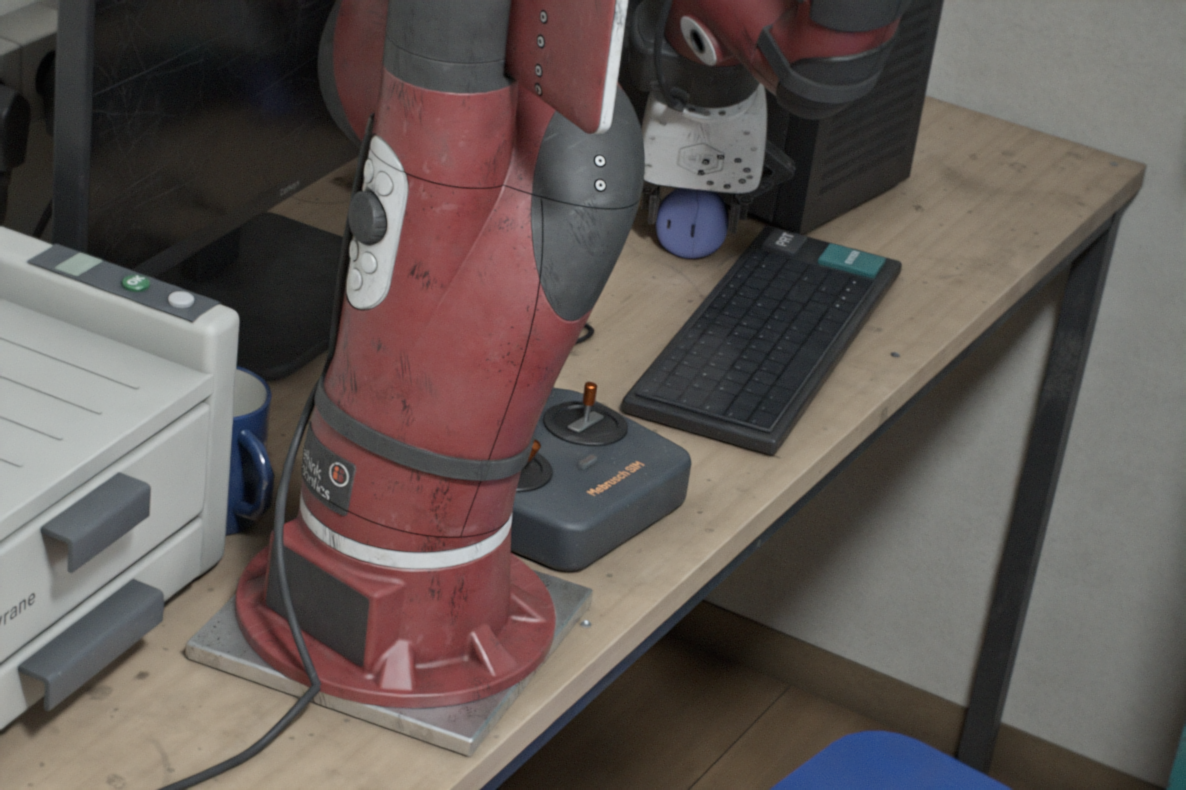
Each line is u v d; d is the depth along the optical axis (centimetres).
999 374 284.1
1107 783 295.7
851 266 233.7
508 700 176.5
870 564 301.6
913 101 248.6
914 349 226.3
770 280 230.3
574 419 202.0
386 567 173.1
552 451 197.8
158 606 174.8
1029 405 283.7
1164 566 282.6
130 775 167.5
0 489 162.9
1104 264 267.4
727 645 315.5
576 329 168.4
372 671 174.6
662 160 226.6
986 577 294.4
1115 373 277.1
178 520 178.7
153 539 176.5
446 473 169.2
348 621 174.2
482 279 165.2
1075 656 292.4
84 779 166.7
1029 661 295.6
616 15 151.3
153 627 175.1
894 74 243.4
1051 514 287.2
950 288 236.8
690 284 232.4
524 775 293.4
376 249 165.5
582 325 169.1
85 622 171.0
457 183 162.6
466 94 160.1
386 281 165.8
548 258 164.9
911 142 251.6
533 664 178.3
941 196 253.2
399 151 162.4
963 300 235.0
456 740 172.1
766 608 311.3
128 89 191.4
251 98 206.5
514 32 159.3
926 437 291.6
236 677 177.3
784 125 238.2
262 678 176.4
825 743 303.9
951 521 294.0
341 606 174.3
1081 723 295.2
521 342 166.2
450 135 161.1
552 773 294.2
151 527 175.8
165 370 177.1
